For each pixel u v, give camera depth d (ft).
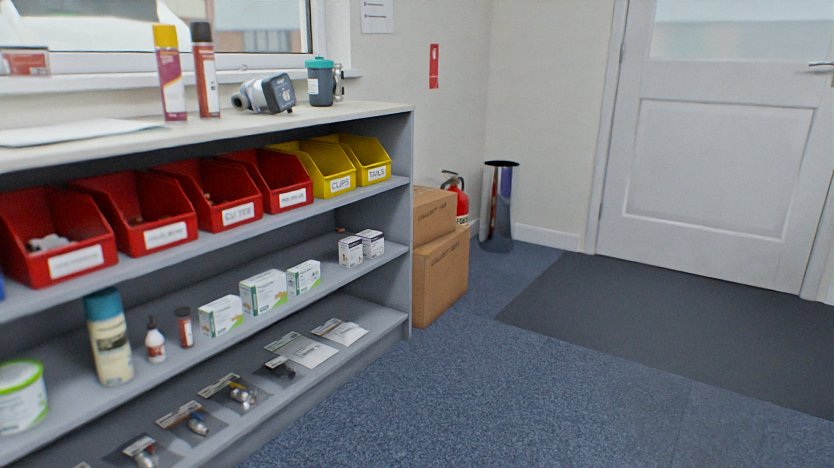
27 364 3.219
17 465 4.022
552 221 9.752
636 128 8.563
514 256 9.350
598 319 7.172
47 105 3.808
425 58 7.812
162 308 4.590
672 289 8.123
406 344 6.493
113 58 4.484
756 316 7.317
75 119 3.981
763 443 4.917
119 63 4.533
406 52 7.382
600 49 8.512
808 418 5.266
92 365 3.754
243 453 4.617
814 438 4.991
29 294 2.981
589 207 9.258
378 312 6.455
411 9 7.290
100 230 3.403
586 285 8.220
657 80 8.190
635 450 4.808
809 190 7.509
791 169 7.578
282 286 4.665
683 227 8.554
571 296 7.840
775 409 5.394
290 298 4.808
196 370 5.241
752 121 7.670
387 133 5.885
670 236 8.700
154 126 3.695
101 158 4.155
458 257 7.394
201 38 3.995
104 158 4.175
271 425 4.855
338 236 6.429
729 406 5.430
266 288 4.516
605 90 8.594
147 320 4.385
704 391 5.666
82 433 4.365
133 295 4.599
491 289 8.034
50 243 3.506
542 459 4.685
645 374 5.953
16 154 2.759
